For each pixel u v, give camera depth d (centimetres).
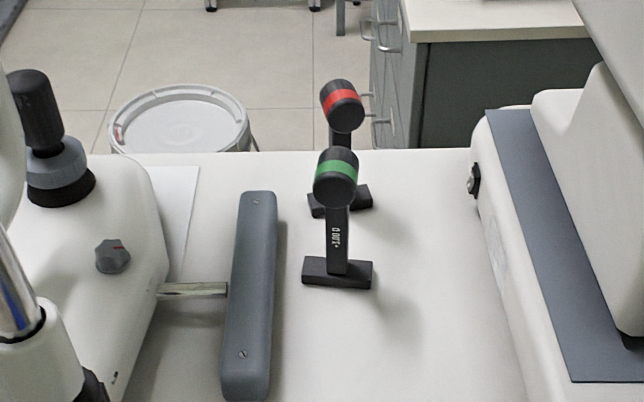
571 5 99.0
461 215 65.4
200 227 64.4
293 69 220.8
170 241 62.8
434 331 55.7
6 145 48.8
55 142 56.3
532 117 62.5
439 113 105.0
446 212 65.7
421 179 69.2
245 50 229.1
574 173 52.0
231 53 227.8
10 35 234.9
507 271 53.9
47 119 54.7
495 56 98.7
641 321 45.2
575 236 54.4
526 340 49.4
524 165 60.7
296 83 215.0
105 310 50.9
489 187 59.8
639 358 46.4
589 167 49.1
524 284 51.4
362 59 225.0
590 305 49.5
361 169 70.3
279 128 198.3
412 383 52.3
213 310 57.3
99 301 51.5
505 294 54.7
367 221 64.8
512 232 55.2
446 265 60.8
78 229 56.9
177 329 56.0
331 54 227.3
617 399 44.5
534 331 48.5
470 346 54.7
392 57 130.4
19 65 221.8
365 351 54.3
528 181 59.2
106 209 58.6
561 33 95.8
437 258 61.4
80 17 244.2
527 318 49.6
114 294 51.9
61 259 54.5
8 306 23.8
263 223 59.9
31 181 57.4
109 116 202.5
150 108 164.2
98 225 57.2
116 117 156.7
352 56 226.3
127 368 50.2
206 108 164.3
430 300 58.0
